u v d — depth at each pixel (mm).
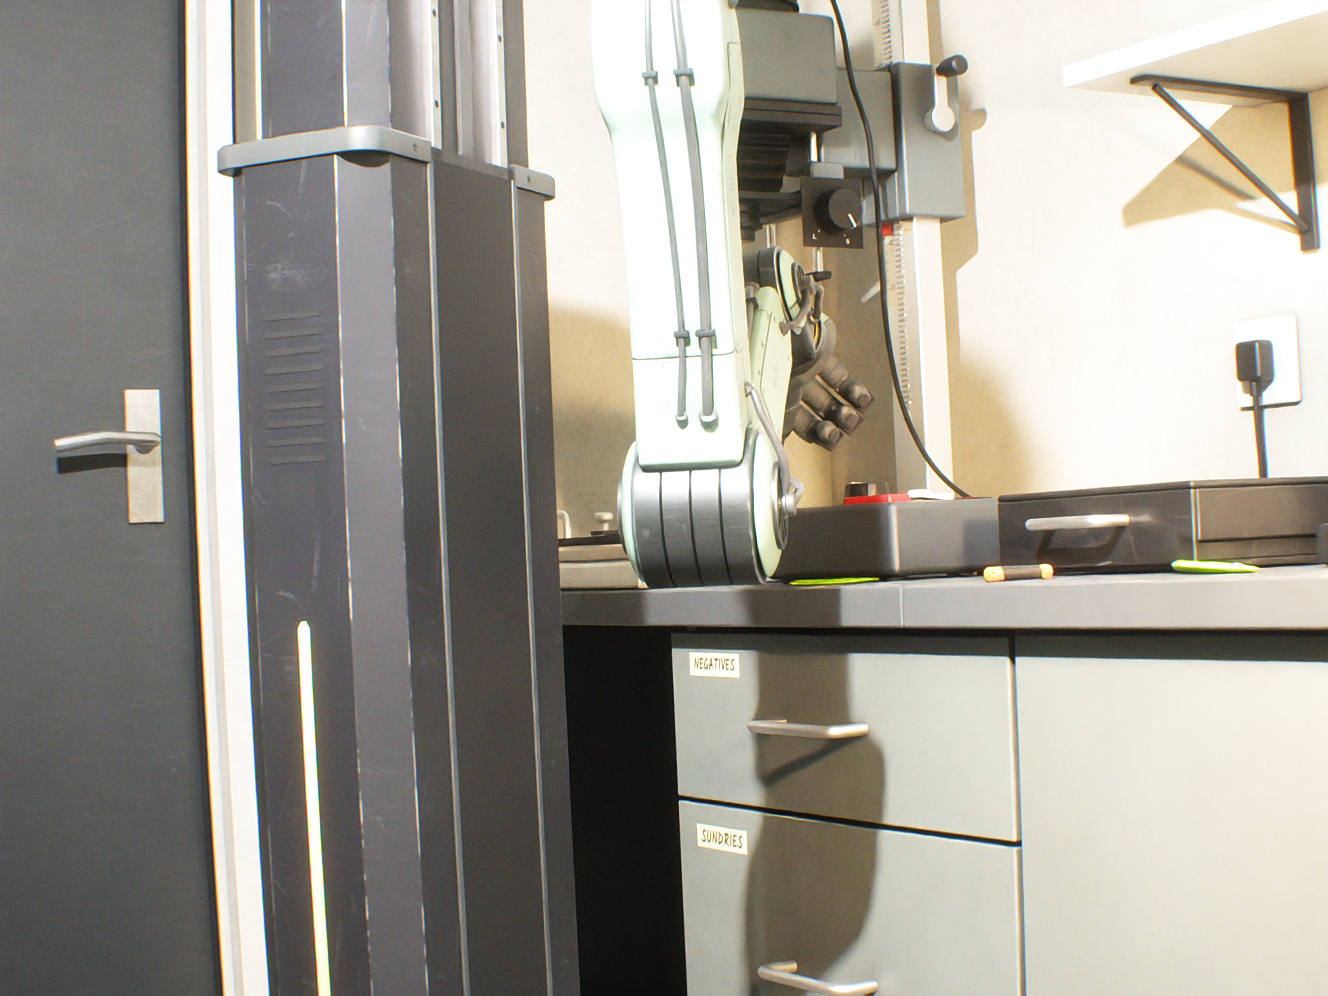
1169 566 1615
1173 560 1600
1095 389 2391
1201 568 1488
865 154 2417
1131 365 2337
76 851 2431
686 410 1419
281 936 1371
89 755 2444
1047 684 1550
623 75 1377
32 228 2439
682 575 1444
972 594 1587
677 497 1423
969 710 1630
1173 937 1435
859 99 2360
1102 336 2378
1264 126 2146
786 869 1858
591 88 2713
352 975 1351
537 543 1527
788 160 2447
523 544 1507
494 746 1455
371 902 1348
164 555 2498
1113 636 1486
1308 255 2101
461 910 1399
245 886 2459
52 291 2448
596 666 2625
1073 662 1524
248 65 2531
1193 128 2030
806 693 1825
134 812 2466
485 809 1439
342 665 1354
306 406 1365
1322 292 2086
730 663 1929
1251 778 1370
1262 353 2124
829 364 1971
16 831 2399
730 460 1420
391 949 1351
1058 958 1542
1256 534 1604
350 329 1359
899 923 1714
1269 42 1862
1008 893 1592
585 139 2706
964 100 2579
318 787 1360
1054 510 1731
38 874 2408
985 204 2552
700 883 1986
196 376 2495
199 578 2491
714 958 1967
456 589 1420
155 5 2518
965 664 1634
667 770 2664
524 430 1515
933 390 2457
